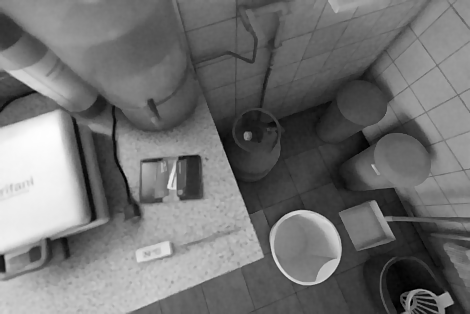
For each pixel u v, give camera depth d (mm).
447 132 959
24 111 545
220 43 664
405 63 1032
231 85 898
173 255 462
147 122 497
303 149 1443
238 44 695
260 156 1021
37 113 543
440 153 1020
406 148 993
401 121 1160
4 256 378
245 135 925
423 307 1049
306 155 1432
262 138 939
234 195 494
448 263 1184
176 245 458
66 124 428
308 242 1280
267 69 885
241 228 476
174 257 461
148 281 449
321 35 806
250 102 1104
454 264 1057
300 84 1119
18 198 384
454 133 934
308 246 1265
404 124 1149
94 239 469
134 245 466
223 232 465
